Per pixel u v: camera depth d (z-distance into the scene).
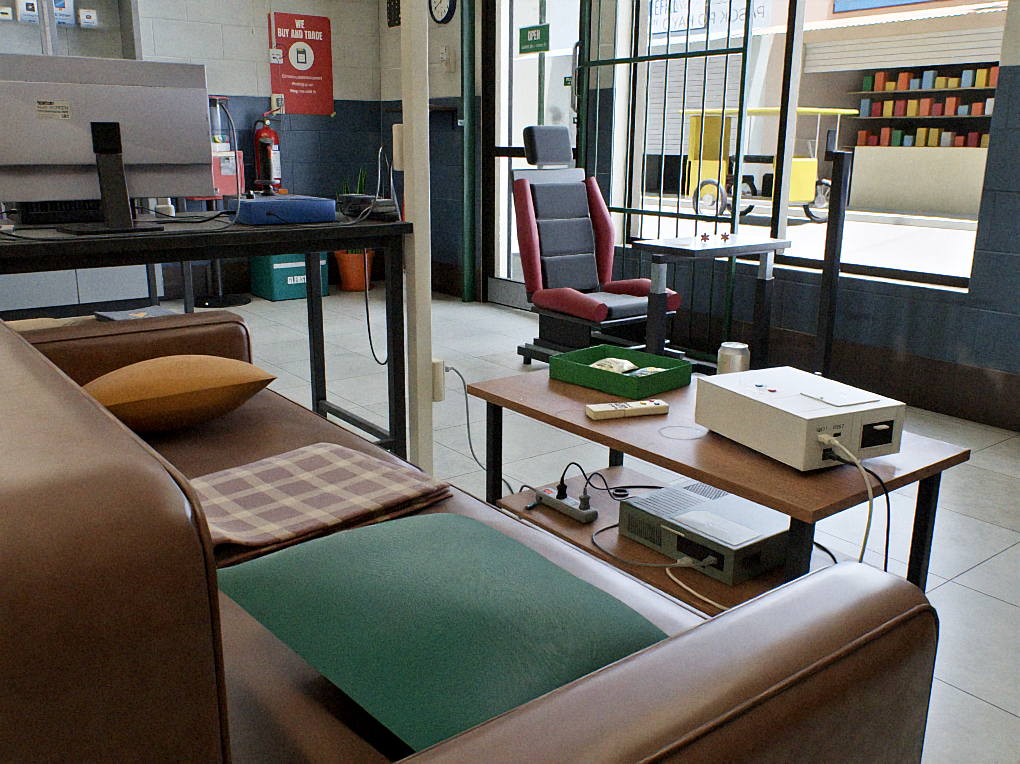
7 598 0.413
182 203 3.706
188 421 1.627
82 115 1.971
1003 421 3.144
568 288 3.692
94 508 0.449
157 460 0.529
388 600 0.810
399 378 2.481
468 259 5.463
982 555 2.176
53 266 1.905
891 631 0.749
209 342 1.944
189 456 1.533
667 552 1.809
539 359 3.910
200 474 1.433
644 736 0.592
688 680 0.645
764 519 1.810
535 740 0.579
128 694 0.455
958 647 1.776
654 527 1.830
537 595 0.854
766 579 1.723
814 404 1.540
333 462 1.422
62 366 1.772
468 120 5.261
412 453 2.579
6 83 1.873
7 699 0.420
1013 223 3.022
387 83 5.988
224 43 5.393
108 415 0.612
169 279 5.482
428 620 0.783
